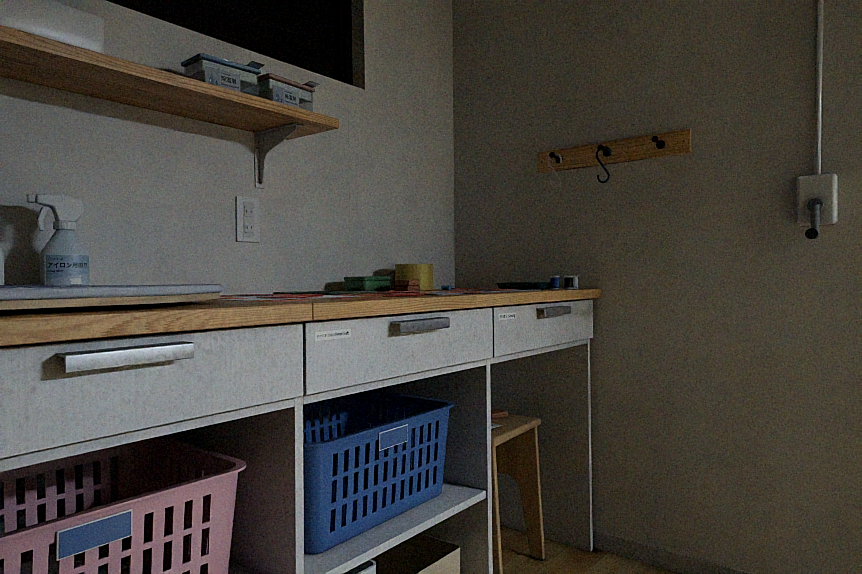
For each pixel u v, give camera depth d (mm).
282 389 1007
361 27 1978
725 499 1771
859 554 1584
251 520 1127
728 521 1768
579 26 2025
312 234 1800
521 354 1648
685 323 1829
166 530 1180
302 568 1061
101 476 1179
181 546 950
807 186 1597
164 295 877
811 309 1634
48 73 1181
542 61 2110
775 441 1691
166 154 1454
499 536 1704
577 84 2031
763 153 1697
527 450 1946
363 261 1966
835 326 1602
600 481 2002
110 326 773
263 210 1666
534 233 2138
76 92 1297
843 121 1587
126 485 1212
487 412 1517
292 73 1745
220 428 1186
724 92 1756
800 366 1651
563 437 2040
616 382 1963
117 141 1368
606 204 1974
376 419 1656
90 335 755
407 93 2138
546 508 2084
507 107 2199
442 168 2295
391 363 1215
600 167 1985
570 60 2046
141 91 1288
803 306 1644
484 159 2263
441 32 2291
